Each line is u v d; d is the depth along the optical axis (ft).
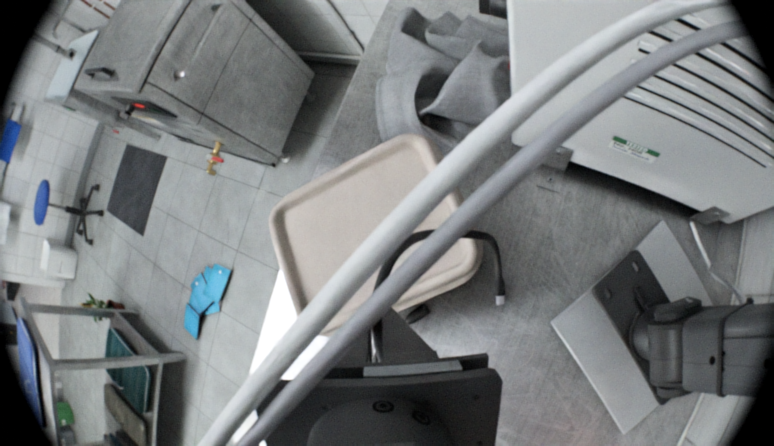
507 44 1.494
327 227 1.263
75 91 4.110
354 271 0.214
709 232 1.113
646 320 1.012
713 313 0.606
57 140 6.168
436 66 1.464
